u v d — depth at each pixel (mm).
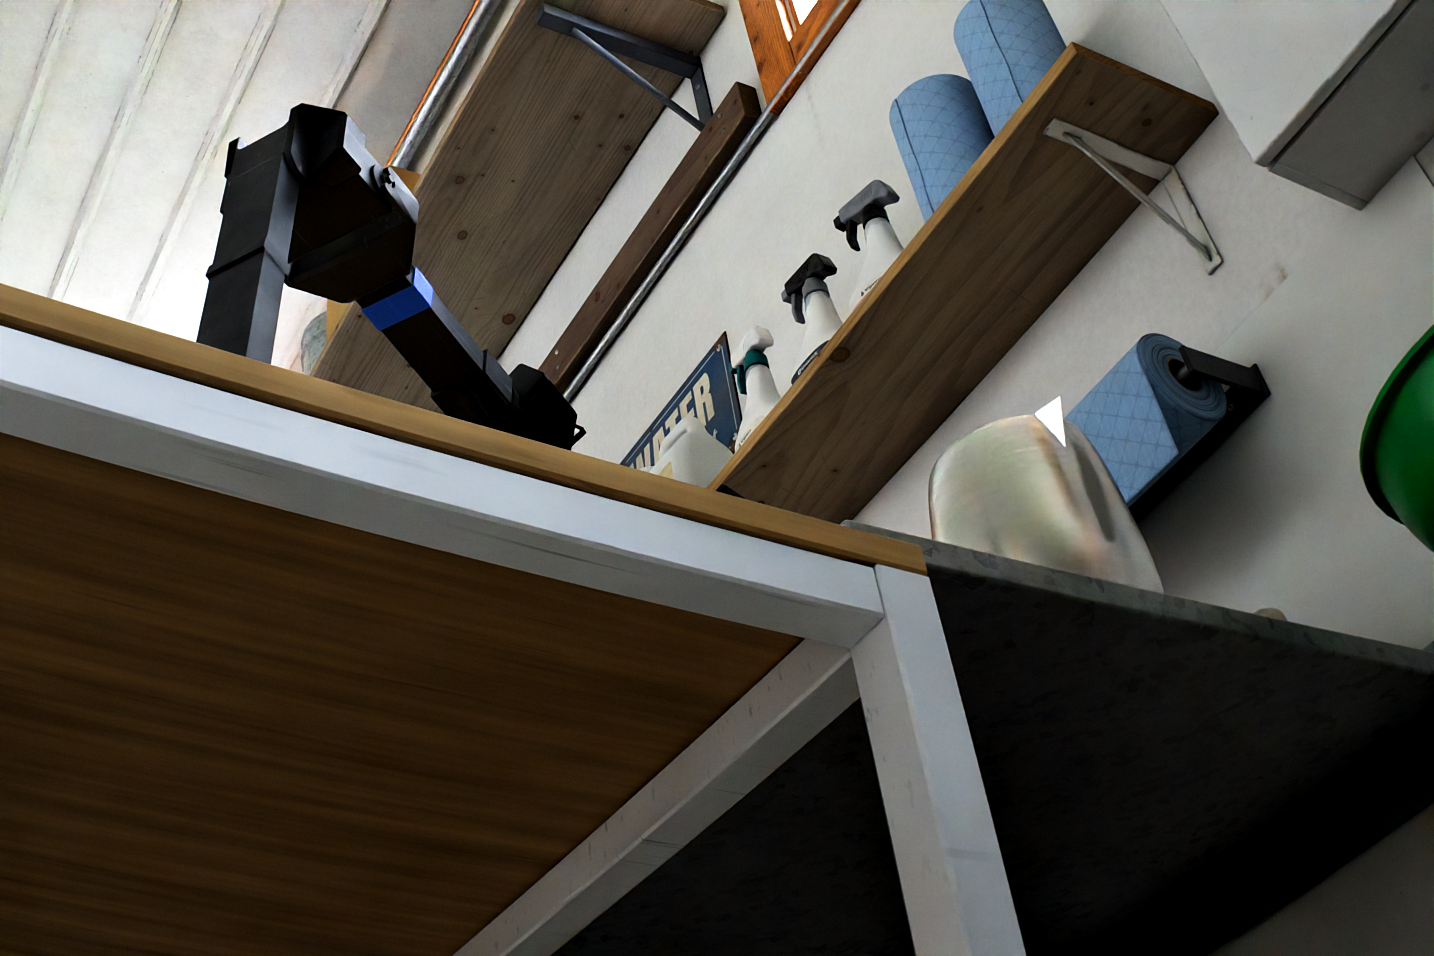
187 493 602
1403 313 1393
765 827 1098
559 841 804
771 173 2614
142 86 4089
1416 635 1273
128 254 4479
